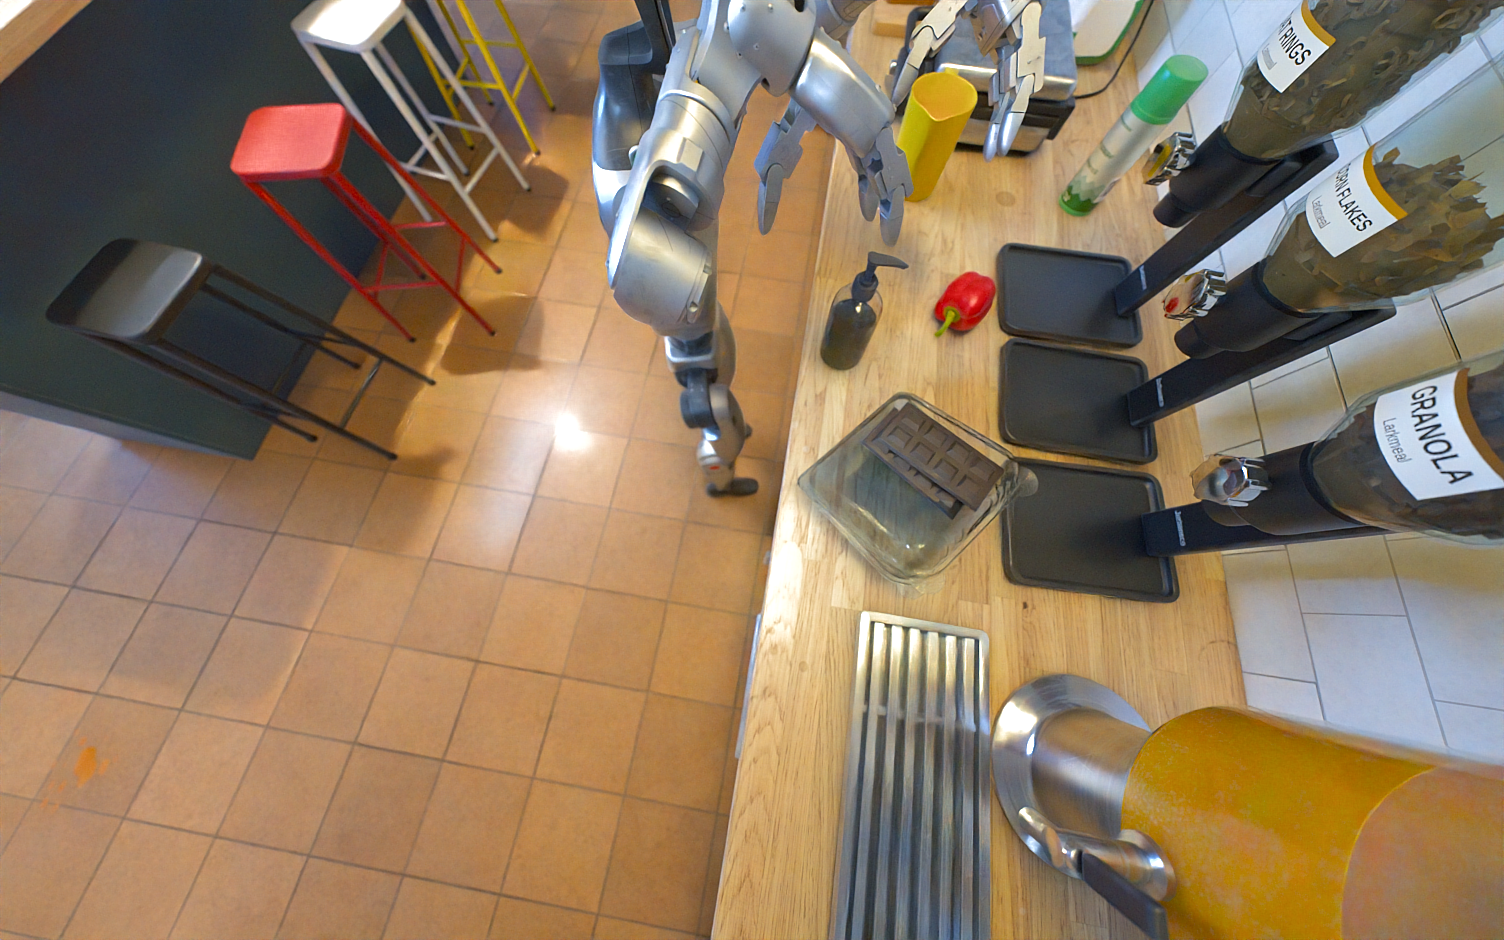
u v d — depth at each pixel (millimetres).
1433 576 361
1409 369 395
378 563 1390
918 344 616
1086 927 411
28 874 1124
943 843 411
